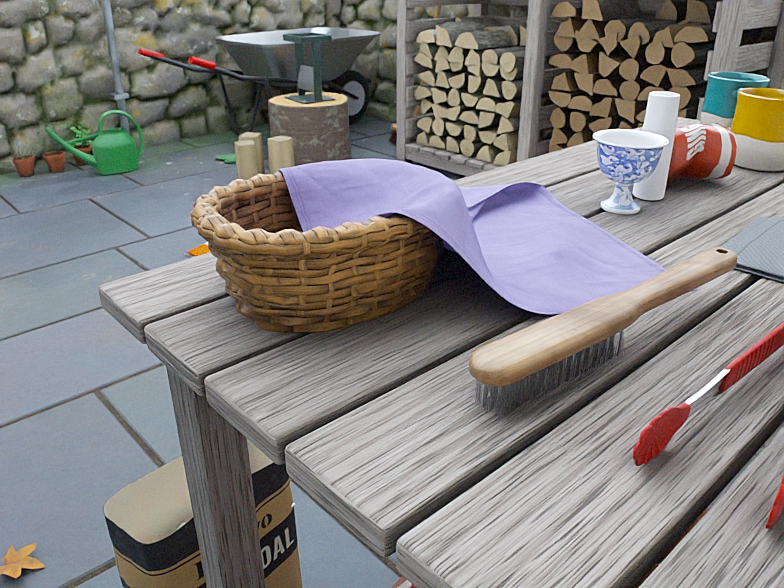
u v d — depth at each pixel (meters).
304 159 3.292
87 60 3.498
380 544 0.322
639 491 0.337
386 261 0.475
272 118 3.310
